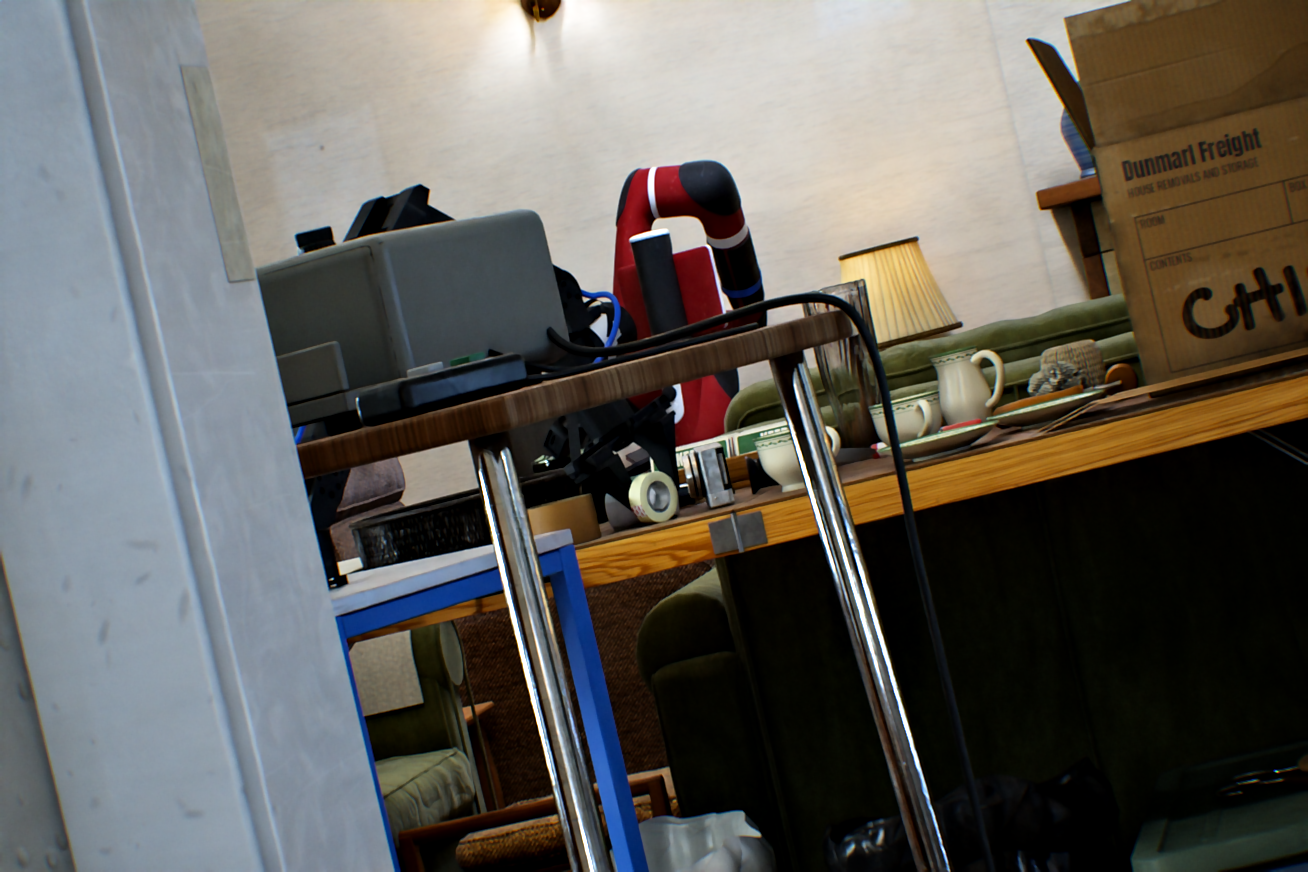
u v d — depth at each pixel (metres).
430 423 1.839
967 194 7.724
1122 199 3.925
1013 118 7.691
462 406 1.829
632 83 7.864
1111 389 4.072
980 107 7.705
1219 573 4.362
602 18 7.868
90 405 1.160
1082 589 4.398
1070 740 4.412
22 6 1.157
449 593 3.513
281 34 8.027
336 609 3.395
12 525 1.164
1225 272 3.905
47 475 1.160
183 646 1.161
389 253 2.059
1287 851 3.698
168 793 1.163
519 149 7.928
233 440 1.213
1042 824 3.832
